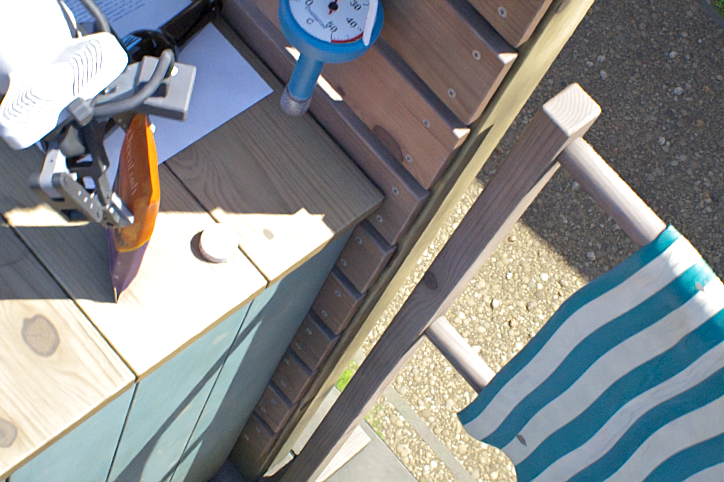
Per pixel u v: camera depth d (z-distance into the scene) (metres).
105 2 1.247
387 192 1.234
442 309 1.385
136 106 0.835
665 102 2.533
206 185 1.189
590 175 1.089
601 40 2.561
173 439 1.507
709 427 1.137
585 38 2.553
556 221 2.350
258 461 1.915
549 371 1.256
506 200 1.171
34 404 1.063
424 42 1.070
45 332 1.091
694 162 2.487
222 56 1.253
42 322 1.095
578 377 1.251
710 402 1.130
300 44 1.043
